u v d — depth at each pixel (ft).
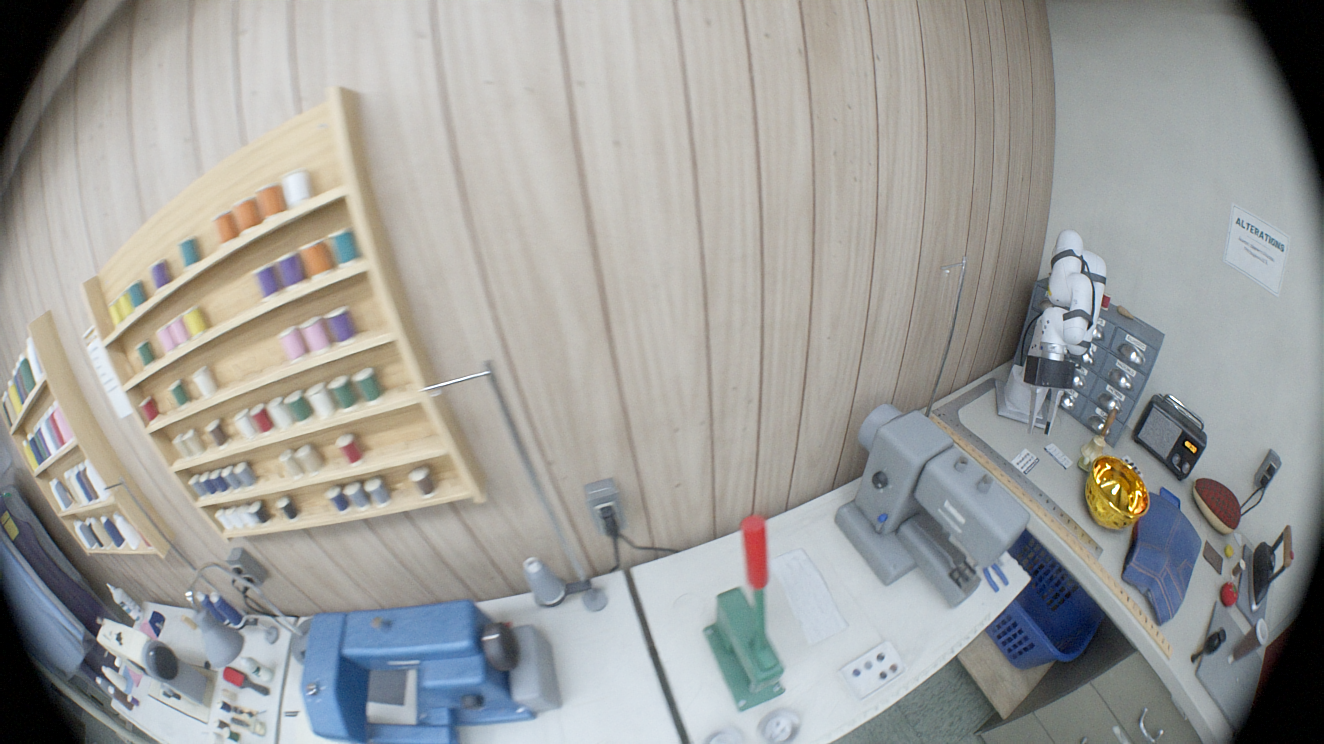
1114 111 1.350
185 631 1.337
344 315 1.305
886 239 2.096
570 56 1.236
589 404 2.021
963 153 1.962
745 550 1.267
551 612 2.347
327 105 0.966
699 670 1.912
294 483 1.480
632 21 1.219
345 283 1.327
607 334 1.868
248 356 1.255
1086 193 2.067
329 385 1.486
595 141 1.440
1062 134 2.074
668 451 2.340
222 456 1.247
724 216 1.756
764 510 2.984
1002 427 2.557
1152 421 1.568
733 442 2.474
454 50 1.082
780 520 2.831
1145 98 0.930
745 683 1.751
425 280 1.486
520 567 2.495
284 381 1.385
